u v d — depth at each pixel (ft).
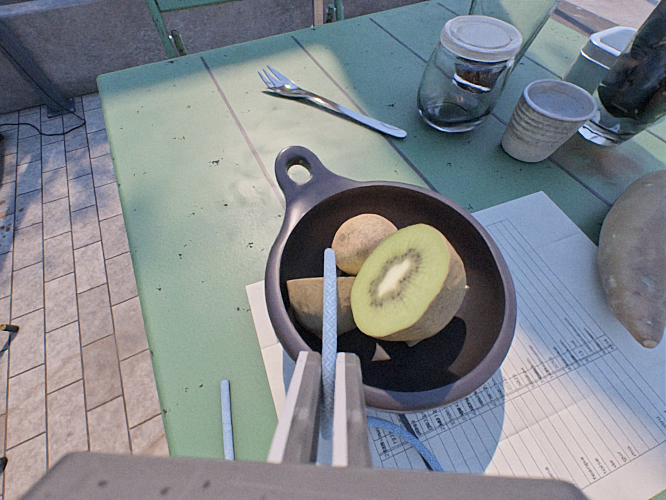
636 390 0.636
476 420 0.604
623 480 0.556
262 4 5.370
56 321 3.118
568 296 0.748
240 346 0.677
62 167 4.289
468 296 0.650
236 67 1.292
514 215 0.881
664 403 0.624
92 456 0.171
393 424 0.579
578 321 0.714
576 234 0.847
